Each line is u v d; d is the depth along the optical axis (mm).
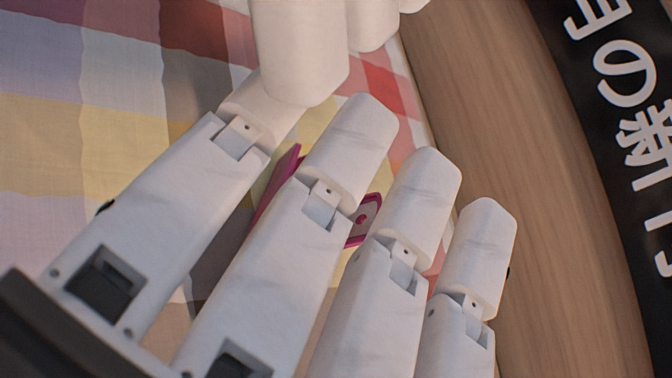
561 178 278
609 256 254
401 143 305
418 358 92
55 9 159
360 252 98
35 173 136
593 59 262
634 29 244
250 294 68
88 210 146
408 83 344
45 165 139
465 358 87
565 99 279
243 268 71
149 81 183
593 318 257
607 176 255
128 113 170
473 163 320
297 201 87
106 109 164
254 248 75
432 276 276
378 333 78
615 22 252
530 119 294
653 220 234
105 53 171
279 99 79
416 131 326
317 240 84
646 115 240
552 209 281
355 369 70
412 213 102
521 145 297
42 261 128
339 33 75
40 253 129
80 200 145
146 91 180
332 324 83
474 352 90
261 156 91
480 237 110
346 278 94
